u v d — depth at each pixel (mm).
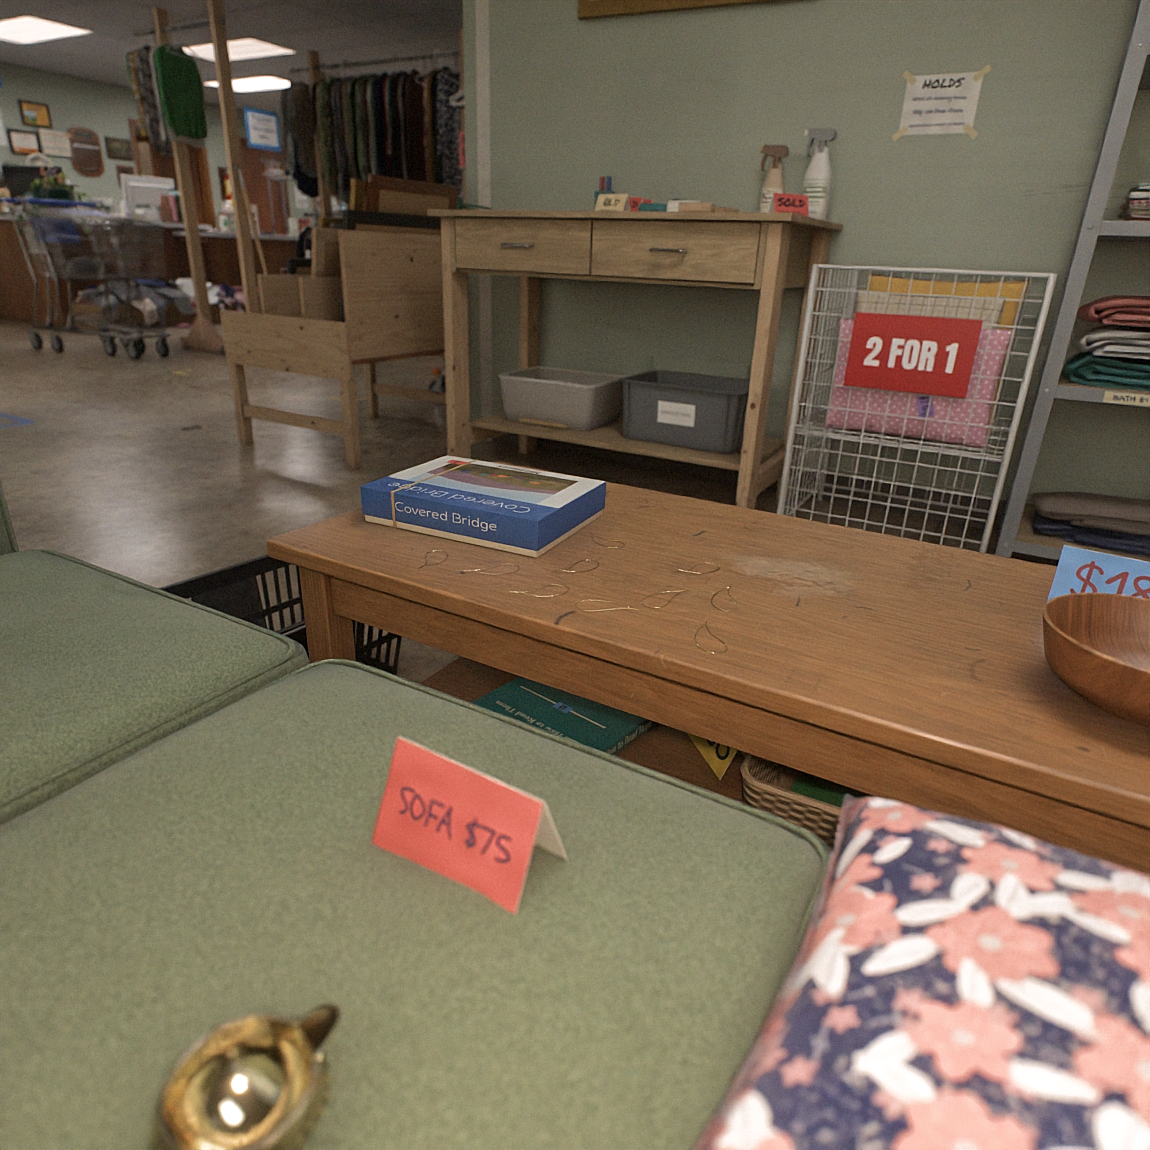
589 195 2824
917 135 2267
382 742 577
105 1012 367
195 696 670
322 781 527
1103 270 2152
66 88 8675
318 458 3029
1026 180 2173
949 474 2517
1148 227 1757
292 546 942
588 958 407
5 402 3808
